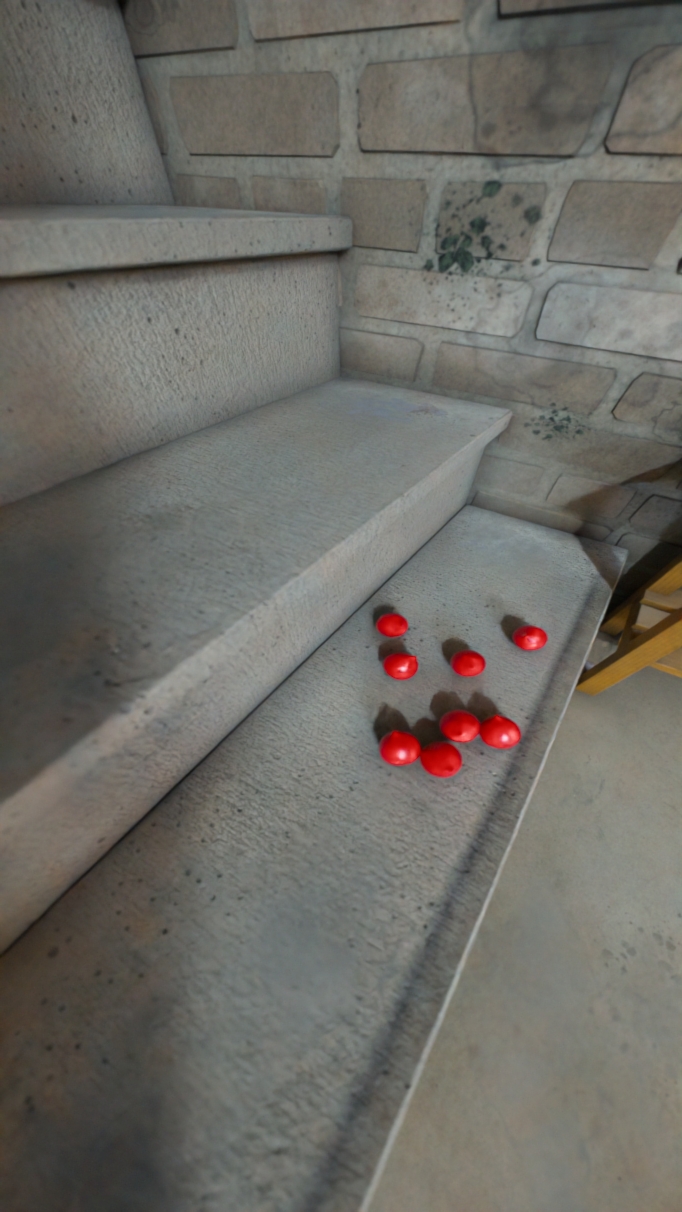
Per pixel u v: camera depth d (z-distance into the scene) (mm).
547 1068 336
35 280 263
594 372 429
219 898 277
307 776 337
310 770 341
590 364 427
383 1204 288
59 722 189
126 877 284
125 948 257
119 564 270
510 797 330
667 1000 367
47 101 368
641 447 465
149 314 329
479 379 490
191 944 260
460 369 491
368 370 548
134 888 279
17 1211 190
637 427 454
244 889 281
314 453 395
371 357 531
